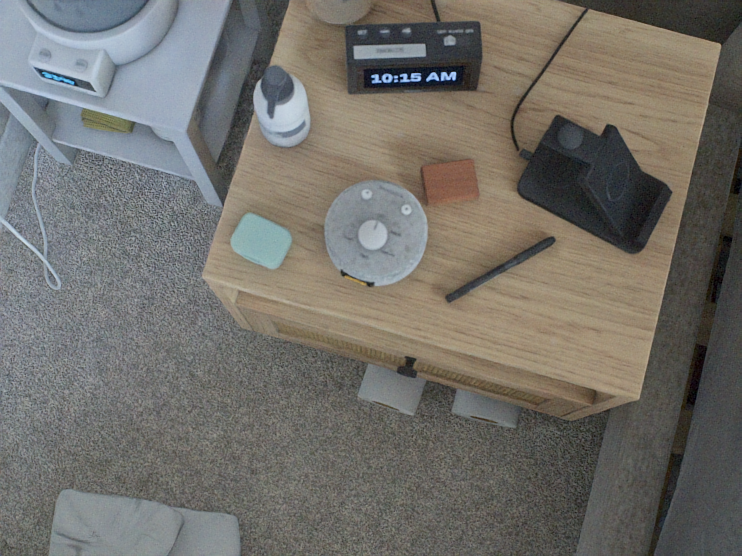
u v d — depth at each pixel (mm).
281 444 1727
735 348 1380
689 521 1356
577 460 1726
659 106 1287
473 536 1702
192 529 1685
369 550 1696
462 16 1307
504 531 1704
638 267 1248
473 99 1286
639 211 1249
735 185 1676
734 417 1316
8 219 1795
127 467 1717
